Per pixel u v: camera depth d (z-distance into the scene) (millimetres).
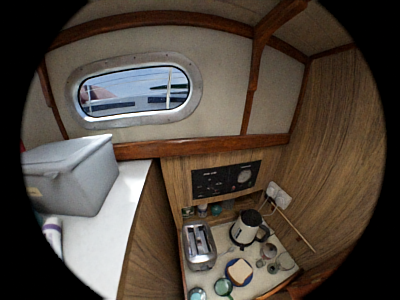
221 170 458
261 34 203
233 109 354
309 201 344
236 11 167
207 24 196
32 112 150
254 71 282
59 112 199
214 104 332
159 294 119
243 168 485
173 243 452
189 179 443
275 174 576
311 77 301
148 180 287
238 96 334
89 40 145
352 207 168
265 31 188
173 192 450
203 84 294
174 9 161
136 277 89
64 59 139
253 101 354
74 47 136
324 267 155
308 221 327
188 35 215
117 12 126
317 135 324
